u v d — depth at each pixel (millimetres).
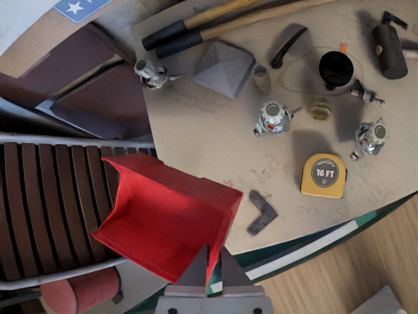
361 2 430
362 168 403
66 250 665
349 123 421
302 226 425
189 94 529
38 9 180
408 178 367
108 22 630
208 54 499
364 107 414
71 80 745
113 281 1316
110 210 882
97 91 860
